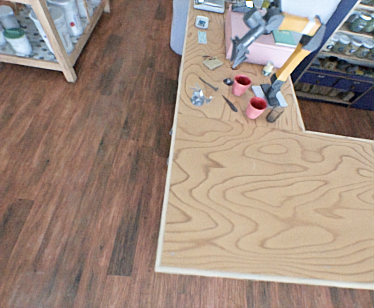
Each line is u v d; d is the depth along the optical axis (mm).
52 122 2139
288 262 841
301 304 1636
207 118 1164
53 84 2391
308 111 2768
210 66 1371
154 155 2114
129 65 2728
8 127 2042
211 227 868
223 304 1564
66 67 2258
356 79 2490
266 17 902
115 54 2797
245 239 863
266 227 901
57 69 2296
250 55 1428
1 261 1506
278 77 1156
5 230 1605
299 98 2861
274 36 1399
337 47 2193
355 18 1997
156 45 3019
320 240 906
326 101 2873
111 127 2209
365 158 1180
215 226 872
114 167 1989
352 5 1847
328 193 1030
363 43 2179
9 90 2263
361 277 852
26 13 2590
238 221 897
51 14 2039
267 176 1030
